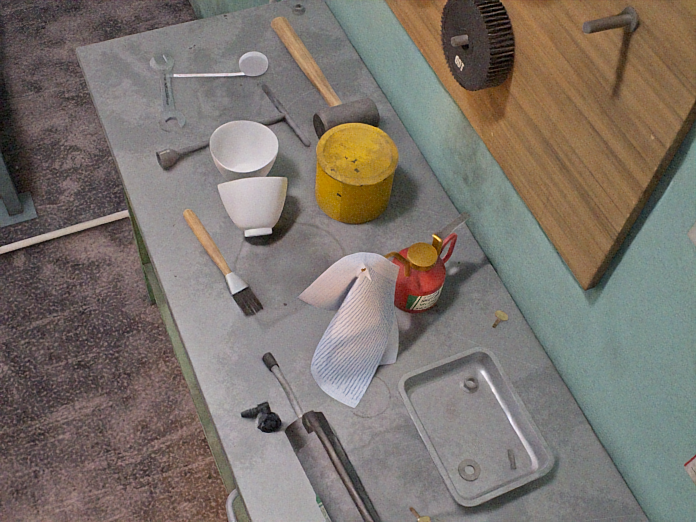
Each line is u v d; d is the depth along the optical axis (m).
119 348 2.042
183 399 1.982
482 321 1.215
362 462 1.080
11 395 1.948
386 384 1.145
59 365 2.002
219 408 1.104
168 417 1.953
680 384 0.924
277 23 1.505
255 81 1.450
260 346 1.161
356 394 1.131
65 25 2.673
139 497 1.841
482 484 1.074
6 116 2.433
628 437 1.060
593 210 0.947
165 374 2.015
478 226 1.282
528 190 1.069
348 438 1.097
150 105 1.398
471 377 1.146
